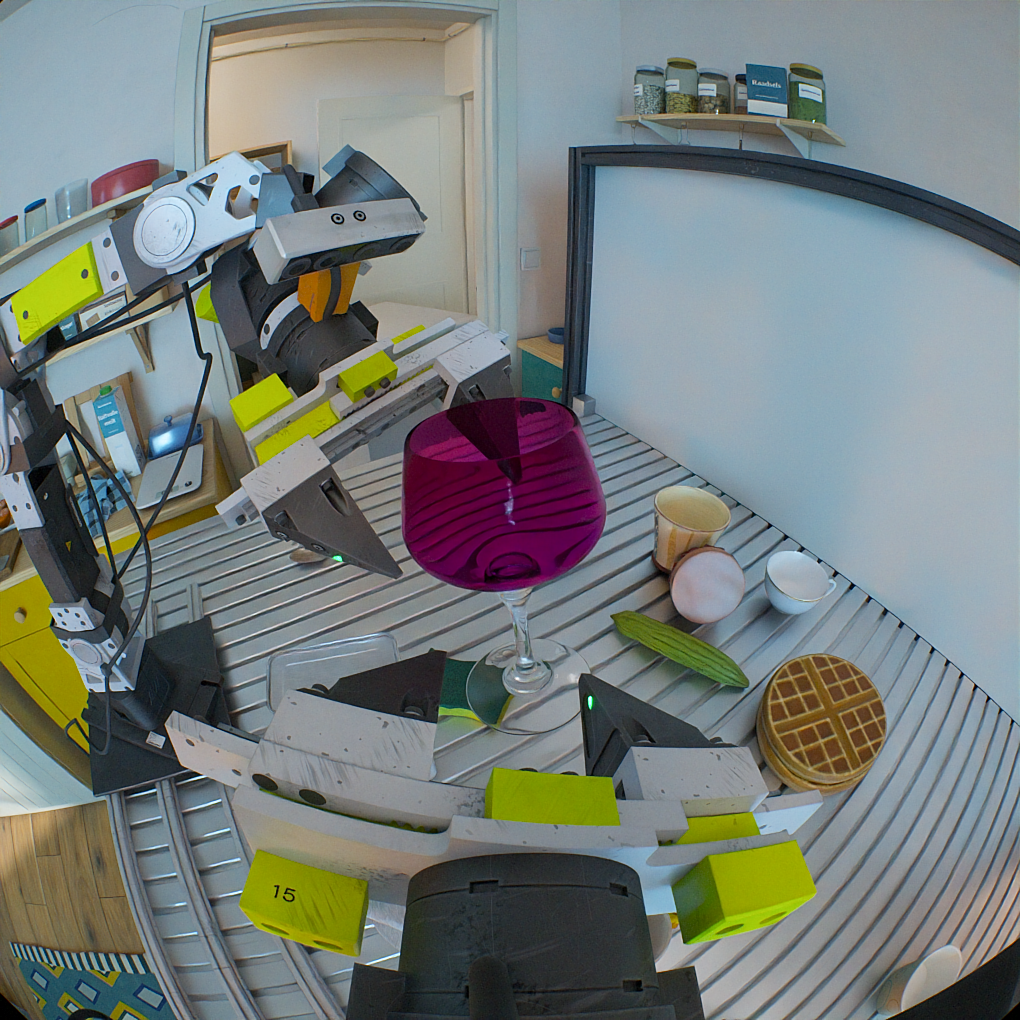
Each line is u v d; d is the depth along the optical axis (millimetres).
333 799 88
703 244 682
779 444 700
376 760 102
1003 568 383
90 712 387
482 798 98
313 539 219
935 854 256
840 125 737
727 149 523
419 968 57
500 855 79
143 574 647
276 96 1680
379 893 91
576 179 806
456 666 521
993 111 304
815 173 437
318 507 221
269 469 213
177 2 413
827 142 785
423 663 165
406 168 2167
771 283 607
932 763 359
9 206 469
